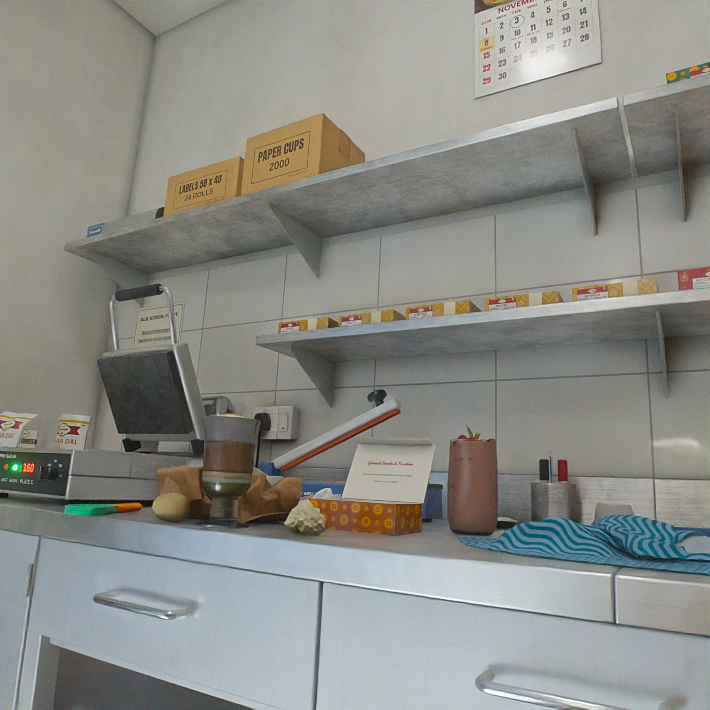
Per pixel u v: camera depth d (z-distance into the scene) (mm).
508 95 1391
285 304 1596
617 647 492
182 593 746
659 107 974
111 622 799
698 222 1113
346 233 1542
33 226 1759
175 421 1300
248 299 1670
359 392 1416
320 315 1527
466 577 550
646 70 1233
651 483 1047
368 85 1624
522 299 1096
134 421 1368
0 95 1691
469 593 545
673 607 461
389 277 1444
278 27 1876
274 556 663
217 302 1732
